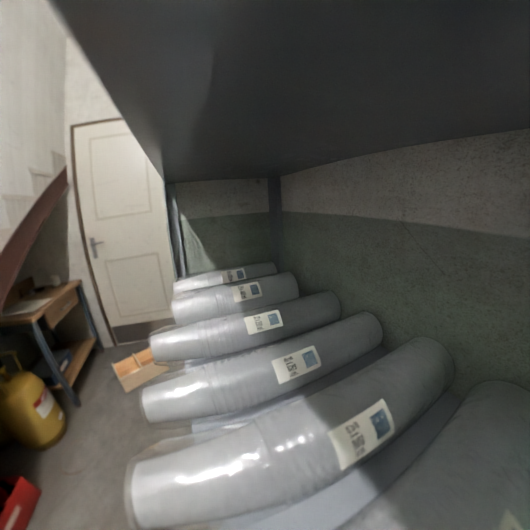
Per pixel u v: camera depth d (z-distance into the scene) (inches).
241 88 4.84
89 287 58.98
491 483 2.58
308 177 21.33
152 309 69.05
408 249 11.87
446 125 5.95
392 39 2.52
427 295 10.81
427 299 10.82
